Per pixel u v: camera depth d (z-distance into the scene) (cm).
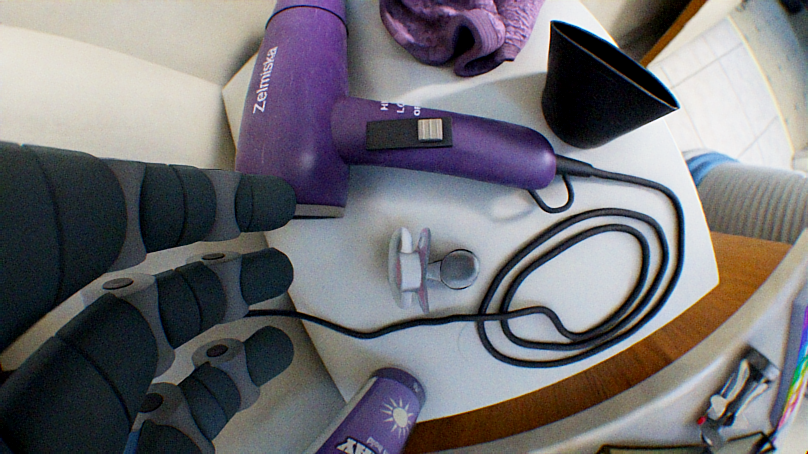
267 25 18.3
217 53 25.3
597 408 16.3
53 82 9.1
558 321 16.9
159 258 15.9
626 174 15.2
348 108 17.2
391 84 21.3
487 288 19.2
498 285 18.5
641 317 15.2
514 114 18.3
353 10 22.4
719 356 10.4
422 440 25.9
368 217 22.2
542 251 17.9
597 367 22.6
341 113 17.2
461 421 26.6
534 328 18.1
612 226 15.7
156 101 20.1
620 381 18.4
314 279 24.1
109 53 15.0
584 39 11.4
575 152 17.0
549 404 21.9
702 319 16.2
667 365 15.5
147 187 5.4
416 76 20.6
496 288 18.6
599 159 16.4
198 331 7.9
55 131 9.5
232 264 9.9
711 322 14.7
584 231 16.6
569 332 16.8
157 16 16.2
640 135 15.1
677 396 11.6
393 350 21.8
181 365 13.6
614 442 13.4
